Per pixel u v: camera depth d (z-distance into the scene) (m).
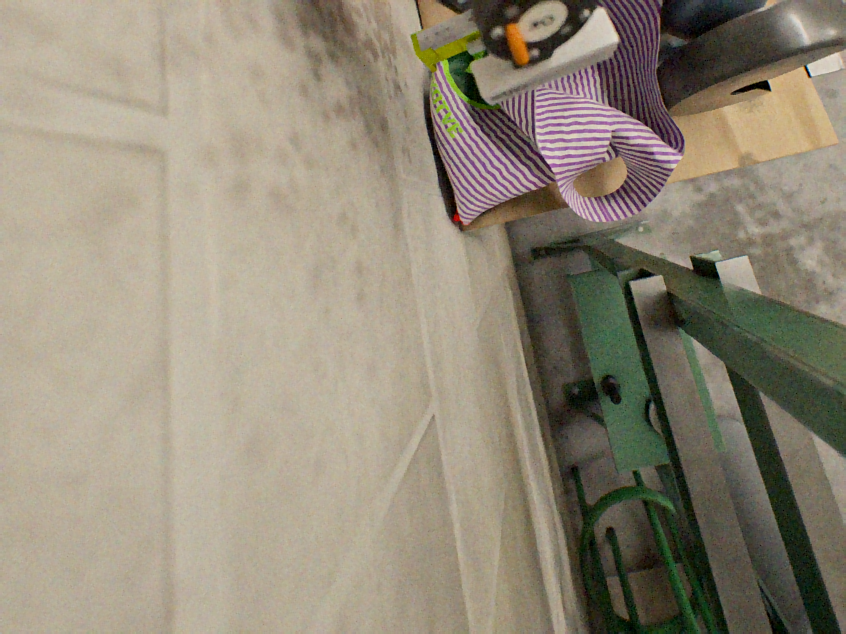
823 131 0.494
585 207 0.455
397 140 0.339
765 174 1.251
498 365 0.561
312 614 0.126
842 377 0.191
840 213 1.206
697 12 0.366
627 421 0.762
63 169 0.087
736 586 0.352
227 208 0.131
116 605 0.078
